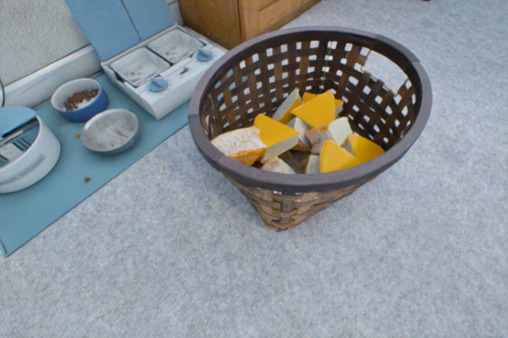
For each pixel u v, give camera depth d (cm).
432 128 69.2
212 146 40.0
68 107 73.0
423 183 60.6
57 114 73.4
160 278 50.4
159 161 64.8
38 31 68.3
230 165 38.2
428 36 91.2
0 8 60.9
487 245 52.9
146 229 55.6
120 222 56.5
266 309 47.3
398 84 78.4
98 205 58.7
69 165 64.3
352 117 71.7
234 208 57.9
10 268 51.7
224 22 80.4
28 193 60.3
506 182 60.4
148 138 68.4
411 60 50.2
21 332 46.0
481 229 54.6
